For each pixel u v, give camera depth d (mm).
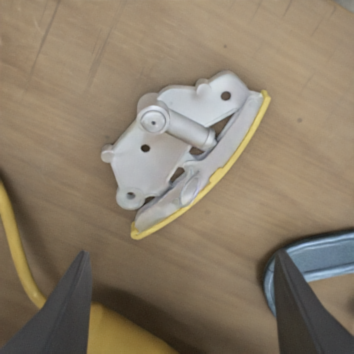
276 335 320
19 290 296
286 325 125
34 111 227
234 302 302
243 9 200
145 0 198
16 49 210
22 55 211
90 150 239
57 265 284
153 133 214
